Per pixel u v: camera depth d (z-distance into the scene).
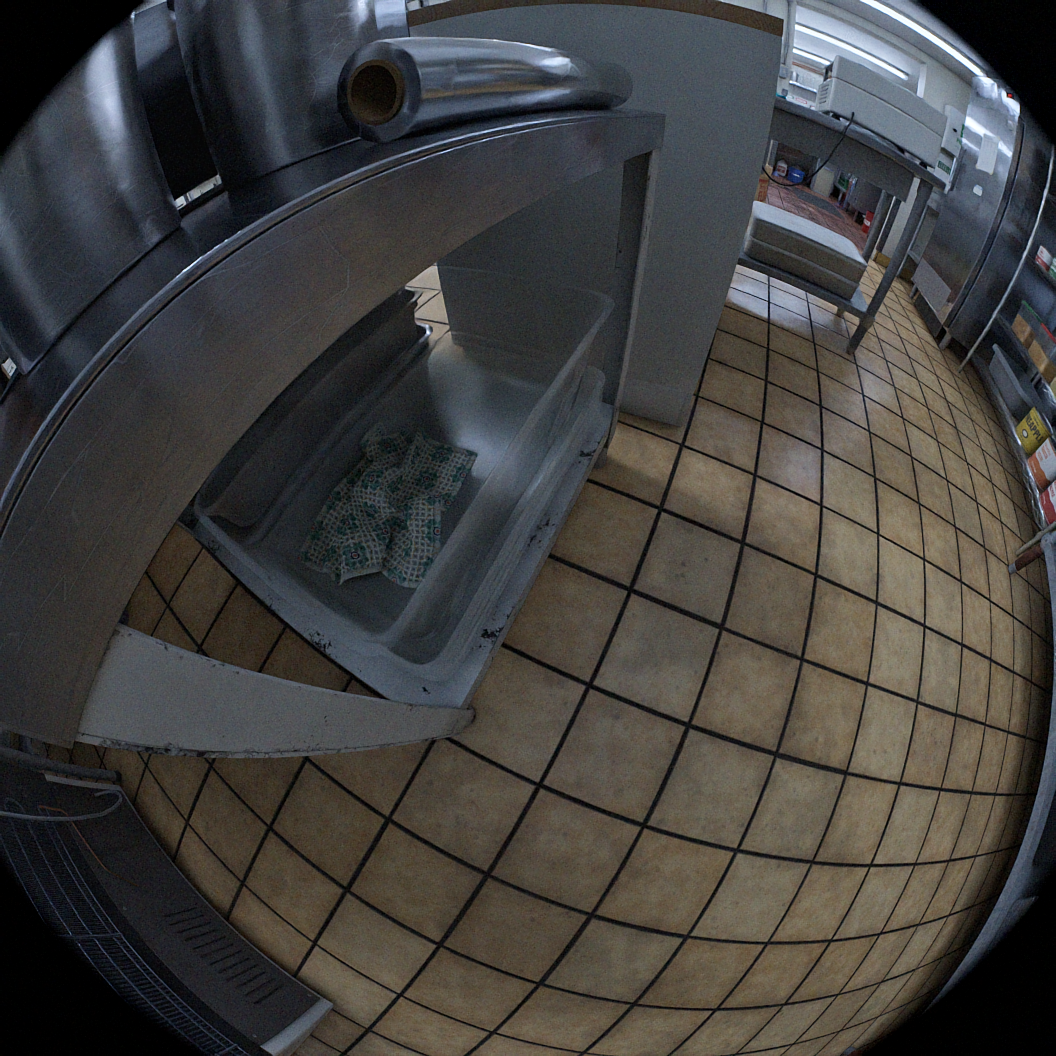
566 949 0.382
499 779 0.563
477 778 0.565
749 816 0.489
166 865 0.324
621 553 0.768
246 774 0.536
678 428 0.929
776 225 0.930
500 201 0.142
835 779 0.492
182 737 0.085
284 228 0.069
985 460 0.870
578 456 0.680
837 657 0.620
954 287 0.975
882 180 0.569
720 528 0.786
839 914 0.310
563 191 0.532
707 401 0.977
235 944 0.252
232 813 0.485
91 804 0.272
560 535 0.794
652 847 0.484
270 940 0.324
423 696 0.487
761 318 1.210
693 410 0.964
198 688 0.092
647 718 0.606
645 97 0.342
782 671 0.623
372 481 0.513
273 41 0.067
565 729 0.606
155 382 0.057
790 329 1.184
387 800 0.539
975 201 0.559
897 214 1.413
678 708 0.610
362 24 0.092
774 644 0.652
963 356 1.270
